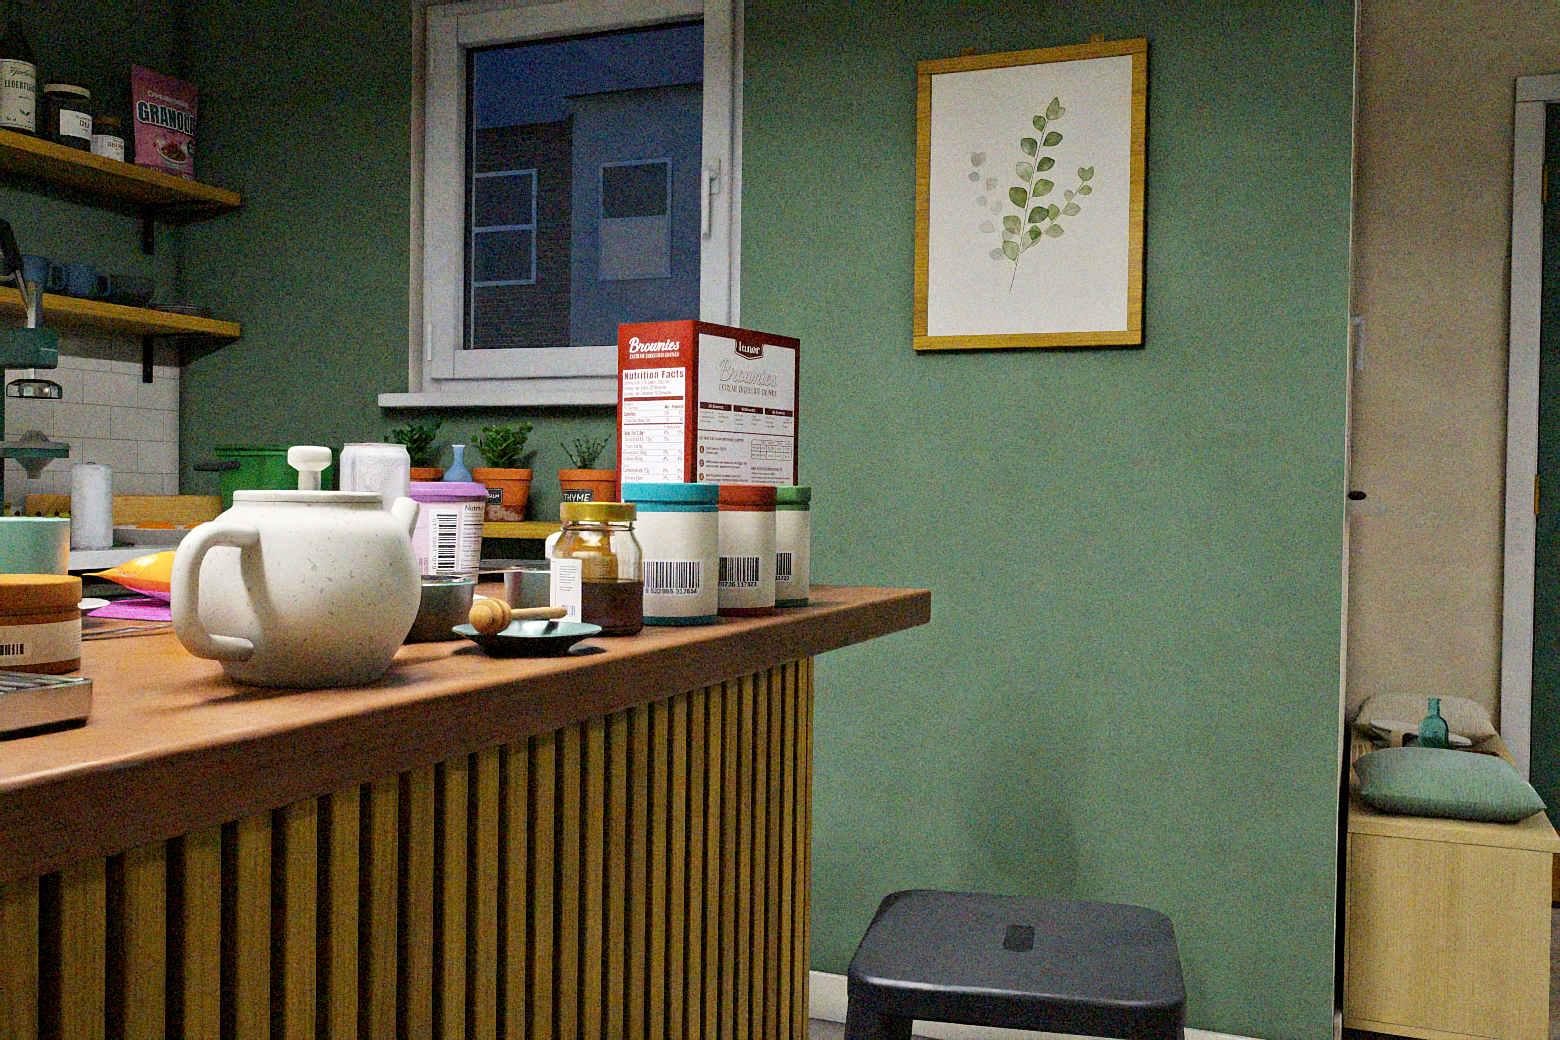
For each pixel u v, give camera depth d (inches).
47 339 101.31
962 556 103.87
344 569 29.46
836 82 107.16
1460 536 143.34
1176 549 98.09
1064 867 101.29
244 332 129.14
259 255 128.38
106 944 29.52
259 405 128.57
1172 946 45.63
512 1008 42.86
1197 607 97.60
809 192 108.09
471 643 38.86
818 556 108.16
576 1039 46.48
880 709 106.41
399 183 122.46
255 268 128.57
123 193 123.02
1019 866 102.53
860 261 106.60
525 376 119.04
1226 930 97.12
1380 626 146.27
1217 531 97.04
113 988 29.46
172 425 131.39
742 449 58.81
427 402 118.29
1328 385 94.25
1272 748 95.85
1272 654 95.78
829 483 107.75
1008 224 101.76
